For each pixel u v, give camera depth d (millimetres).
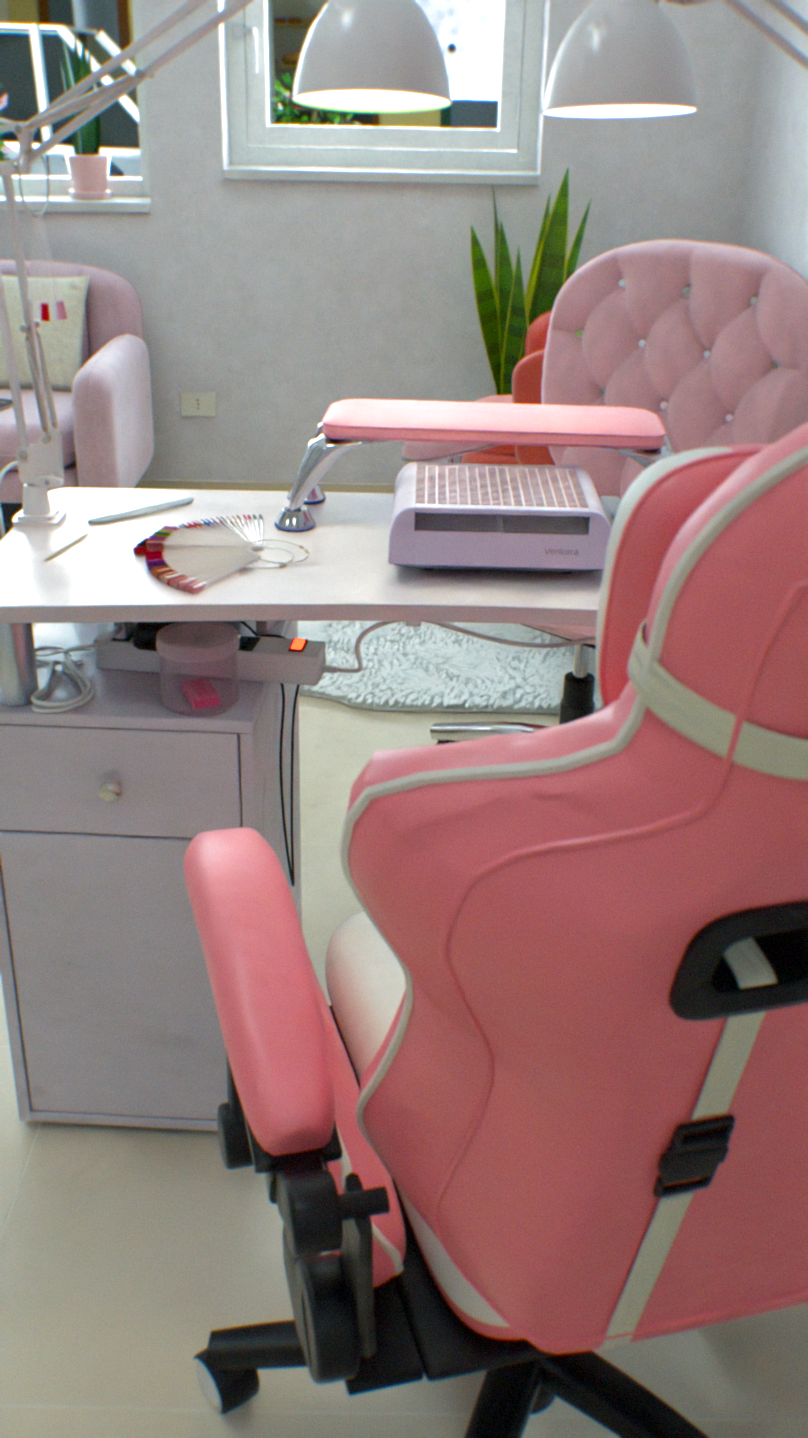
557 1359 1369
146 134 4219
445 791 667
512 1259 843
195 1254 1661
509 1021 705
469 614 1525
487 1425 1304
